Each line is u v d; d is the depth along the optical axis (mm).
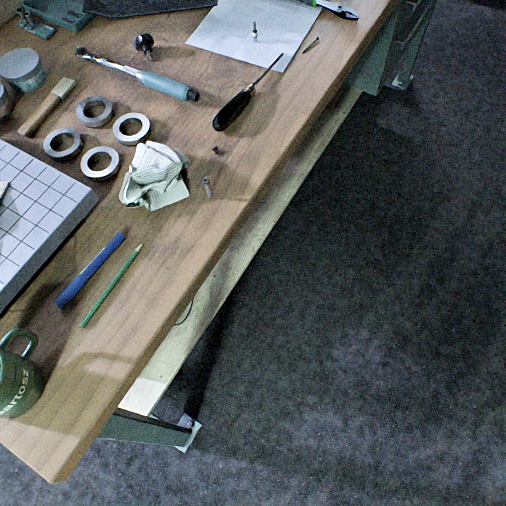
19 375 497
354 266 1535
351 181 1694
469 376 1350
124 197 635
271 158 692
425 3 1329
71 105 766
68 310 595
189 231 640
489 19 2056
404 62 1824
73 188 624
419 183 1673
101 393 544
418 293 1478
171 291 600
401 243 1564
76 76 798
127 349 567
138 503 1245
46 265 628
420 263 1526
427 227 1587
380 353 1396
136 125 738
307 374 1379
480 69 1918
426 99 1858
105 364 560
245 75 776
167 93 747
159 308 590
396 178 1689
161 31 841
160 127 733
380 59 1303
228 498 1238
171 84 734
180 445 1246
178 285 603
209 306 1286
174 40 827
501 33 2010
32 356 569
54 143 725
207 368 1404
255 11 847
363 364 1383
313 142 1536
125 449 1310
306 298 1491
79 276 599
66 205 612
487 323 1420
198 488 1254
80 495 1262
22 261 576
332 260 1549
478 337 1402
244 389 1369
